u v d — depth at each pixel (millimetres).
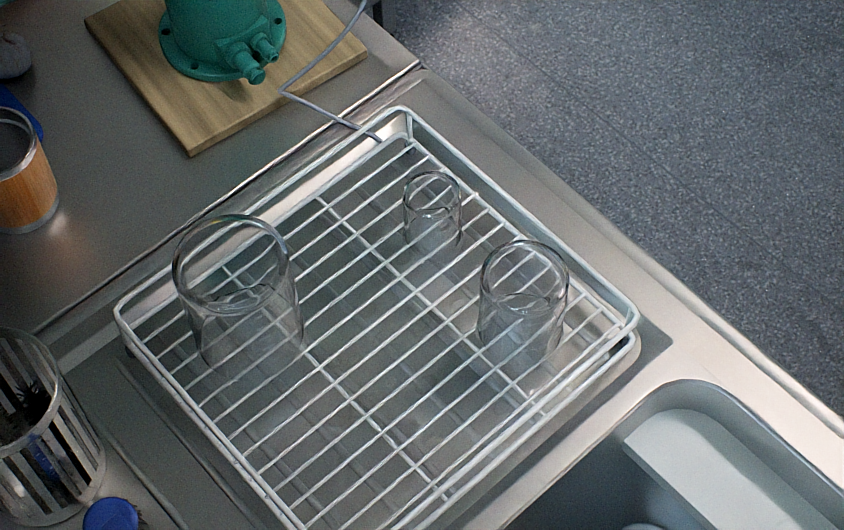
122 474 1024
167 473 1024
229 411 1026
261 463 1026
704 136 2297
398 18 2464
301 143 1188
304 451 1031
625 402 1040
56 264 1123
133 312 1097
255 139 1190
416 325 1090
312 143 1185
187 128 1180
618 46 2414
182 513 1005
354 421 1044
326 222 1144
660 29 2434
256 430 1042
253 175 1169
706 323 1077
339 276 1117
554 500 1043
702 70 2378
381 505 1005
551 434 1034
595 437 1024
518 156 1172
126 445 1037
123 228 1141
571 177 2256
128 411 1053
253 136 1192
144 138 1194
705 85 2359
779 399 1038
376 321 1066
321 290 1110
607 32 2433
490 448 959
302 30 1241
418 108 1206
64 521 1004
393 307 1073
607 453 1066
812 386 2030
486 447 960
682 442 1073
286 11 1254
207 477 1021
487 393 1054
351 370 1042
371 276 1117
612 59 2397
